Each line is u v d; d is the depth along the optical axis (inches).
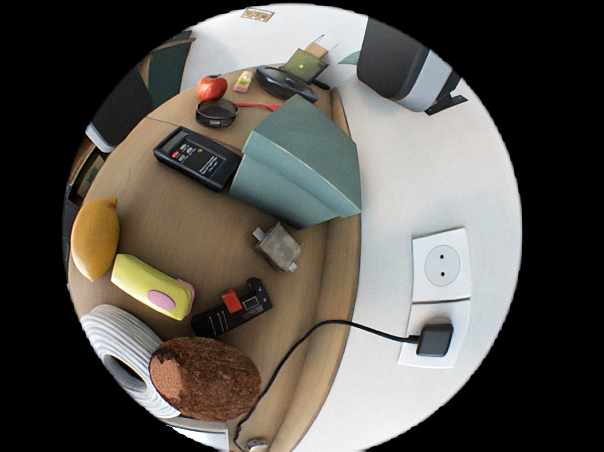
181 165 5.04
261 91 10.81
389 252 6.87
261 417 3.80
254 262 7.37
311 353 7.25
